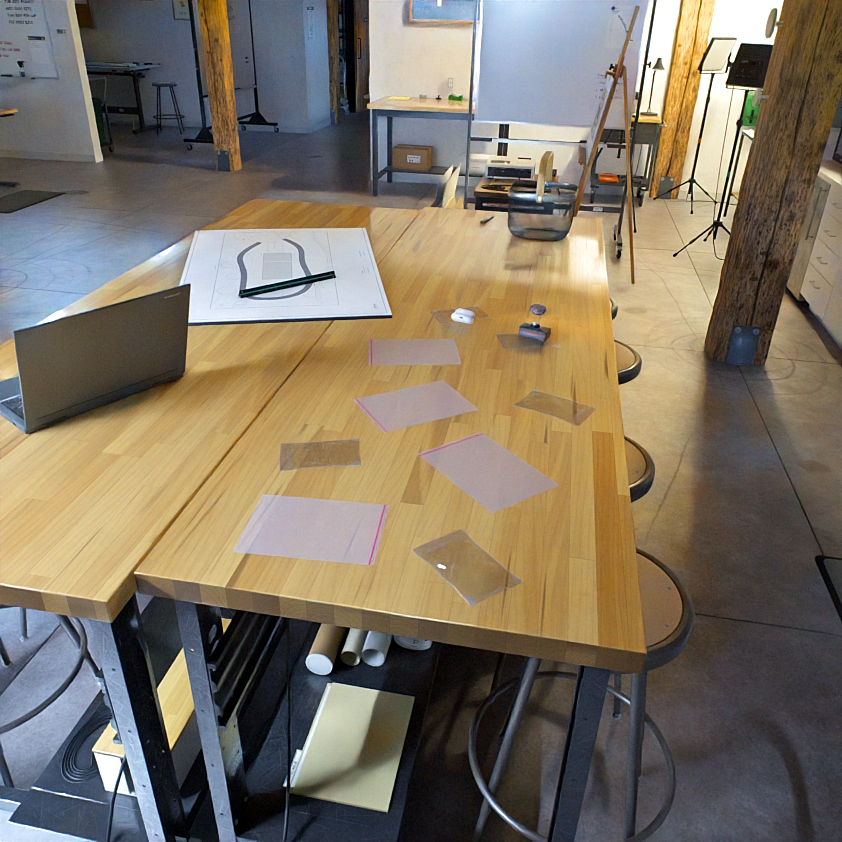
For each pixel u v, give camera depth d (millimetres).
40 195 7339
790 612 2428
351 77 13347
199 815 1779
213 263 2351
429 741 1972
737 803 1835
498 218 3046
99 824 1501
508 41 5529
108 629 1144
